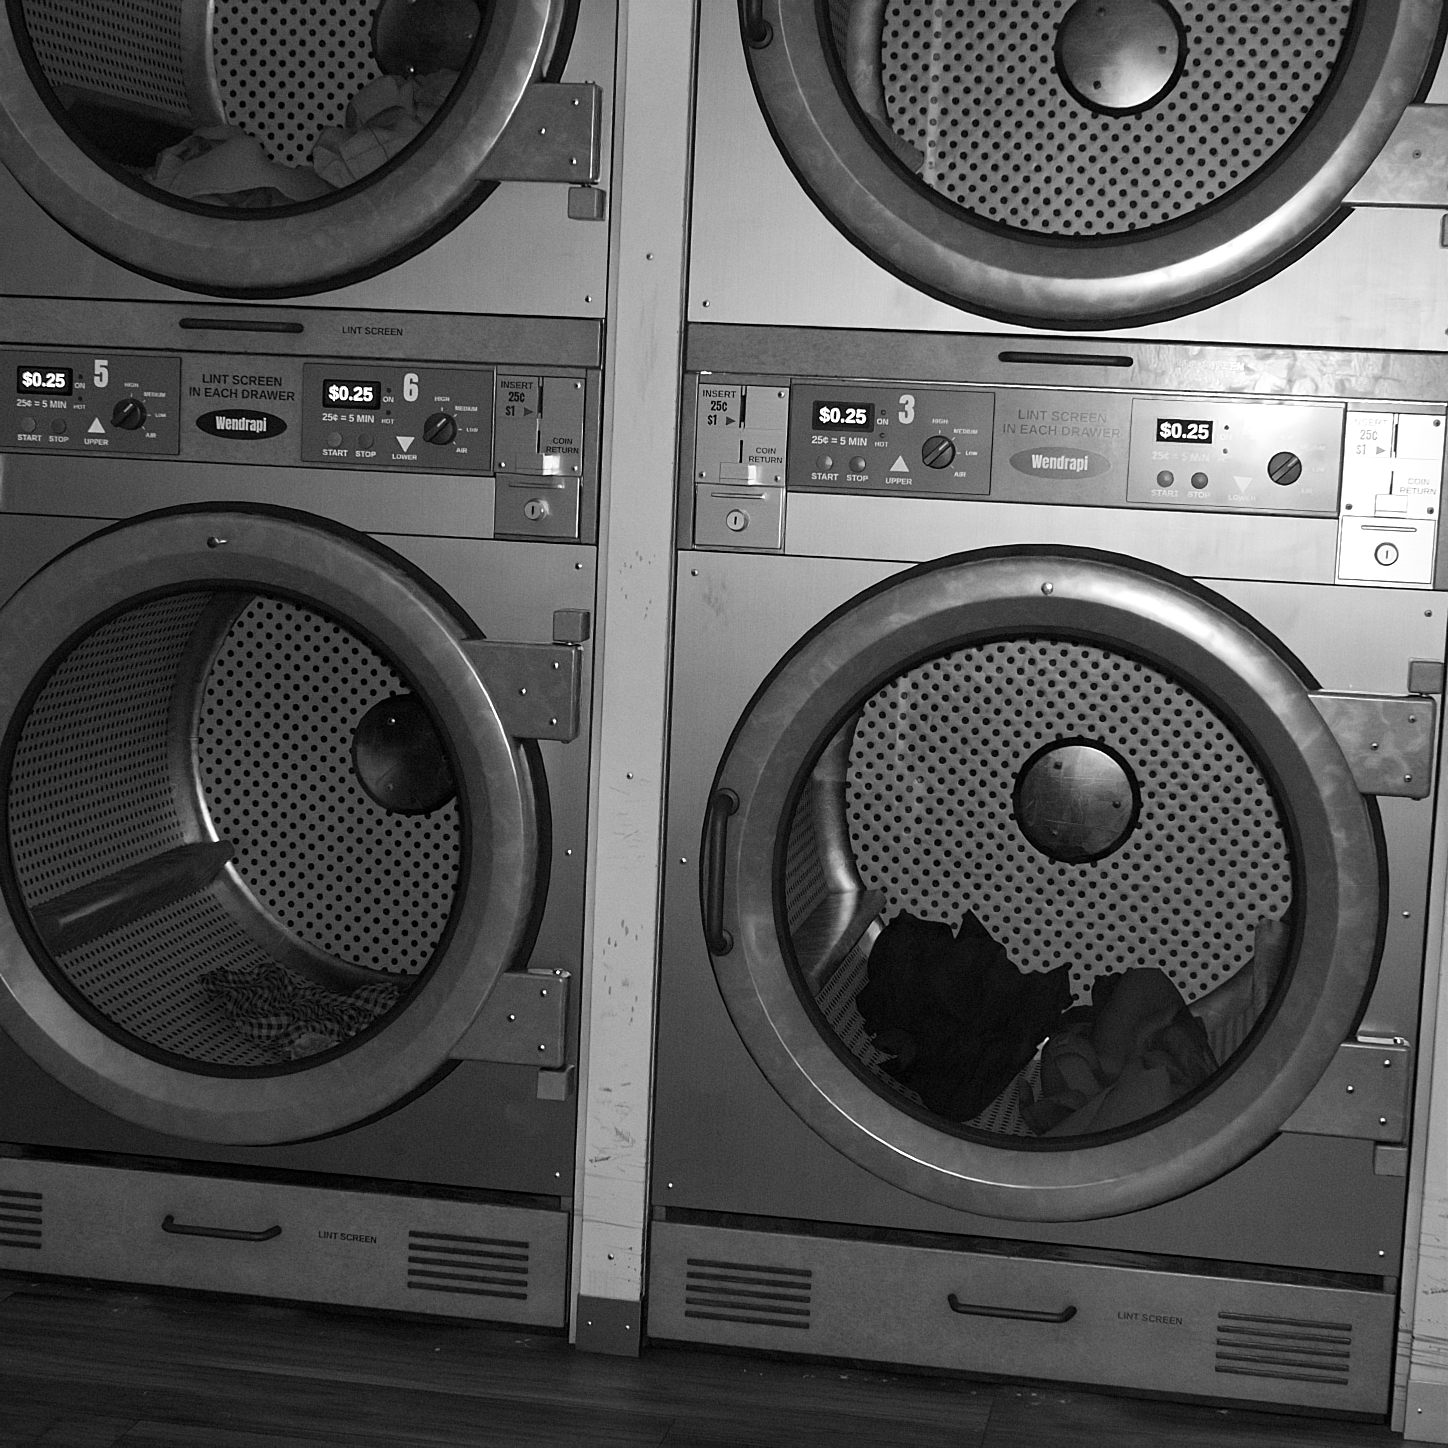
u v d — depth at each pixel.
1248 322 3.165
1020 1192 3.267
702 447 3.284
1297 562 3.184
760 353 3.259
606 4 3.260
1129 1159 3.251
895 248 3.175
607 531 3.323
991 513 3.242
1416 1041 3.220
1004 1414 3.269
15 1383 3.234
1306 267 3.147
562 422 3.312
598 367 3.304
